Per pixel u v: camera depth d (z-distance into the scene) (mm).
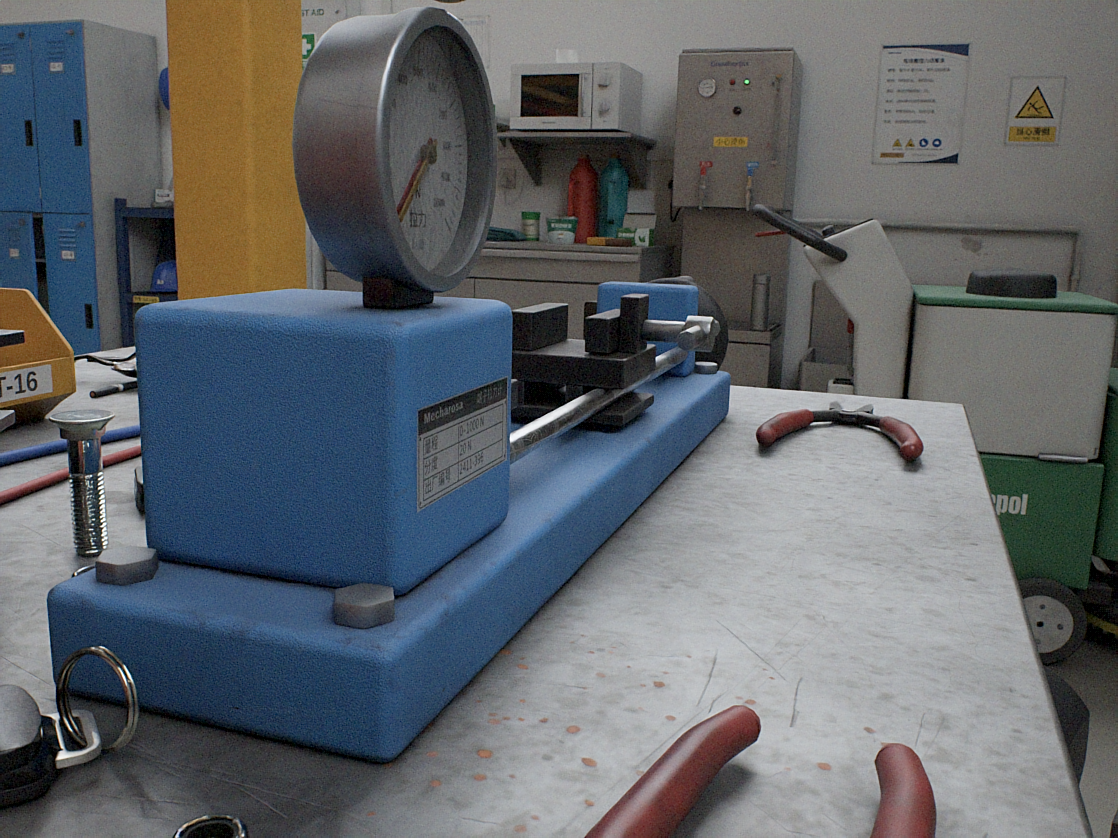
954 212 3999
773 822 214
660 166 4342
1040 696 275
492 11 4456
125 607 246
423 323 248
